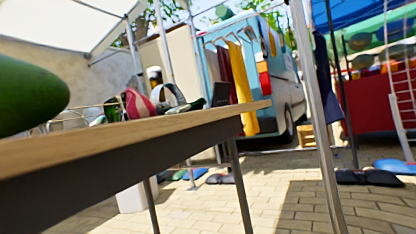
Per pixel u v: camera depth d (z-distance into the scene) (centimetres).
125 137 16.3
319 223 115.6
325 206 131.2
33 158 11.3
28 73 15.0
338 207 57.8
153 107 24.2
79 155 13.2
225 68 207.6
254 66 271.9
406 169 158.5
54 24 279.5
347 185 154.4
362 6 429.1
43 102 15.4
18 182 16.4
